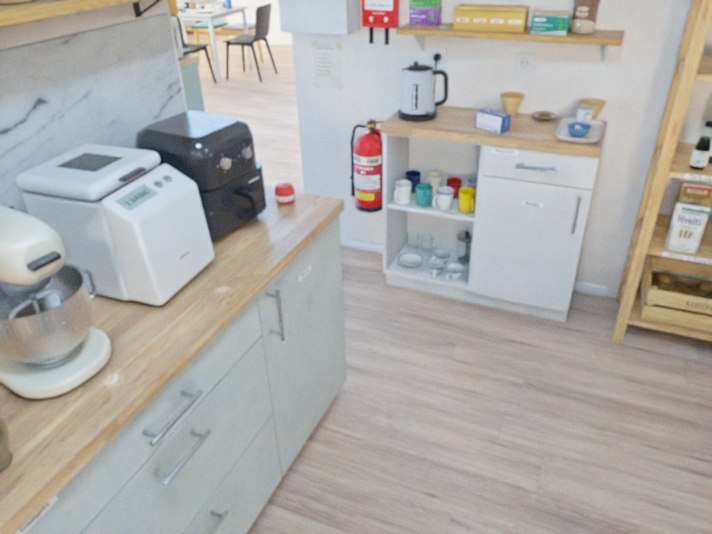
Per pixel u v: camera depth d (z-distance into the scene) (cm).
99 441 108.8
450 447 218.0
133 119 180.0
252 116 578.7
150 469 128.0
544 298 272.4
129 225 130.1
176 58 193.4
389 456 215.0
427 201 279.4
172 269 142.1
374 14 270.7
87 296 118.0
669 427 223.8
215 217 163.0
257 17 660.4
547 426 225.6
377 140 294.6
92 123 166.0
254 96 641.7
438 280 294.1
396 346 269.0
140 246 132.4
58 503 105.0
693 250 235.8
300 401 197.0
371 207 309.6
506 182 251.7
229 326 146.5
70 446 105.6
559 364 255.9
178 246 143.4
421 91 256.4
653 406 233.3
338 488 203.6
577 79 254.7
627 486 201.6
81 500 110.2
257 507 182.0
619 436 220.6
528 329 277.6
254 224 179.2
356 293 307.0
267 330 165.5
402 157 292.5
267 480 184.9
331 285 202.4
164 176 143.4
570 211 246.7
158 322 137.1
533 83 262.7
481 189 257.9
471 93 276.0
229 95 647.6
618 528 188.1
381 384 247.7
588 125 236.0
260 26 671.4
